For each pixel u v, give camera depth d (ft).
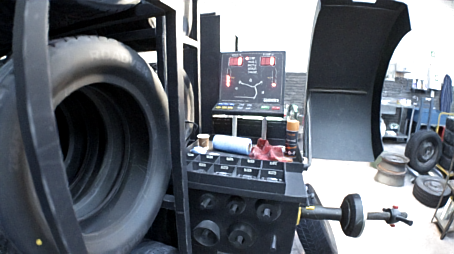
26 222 0.885
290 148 3.506
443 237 3.305
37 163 0.813
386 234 4.720
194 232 2.854
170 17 1.963
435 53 10.979
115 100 2.224
